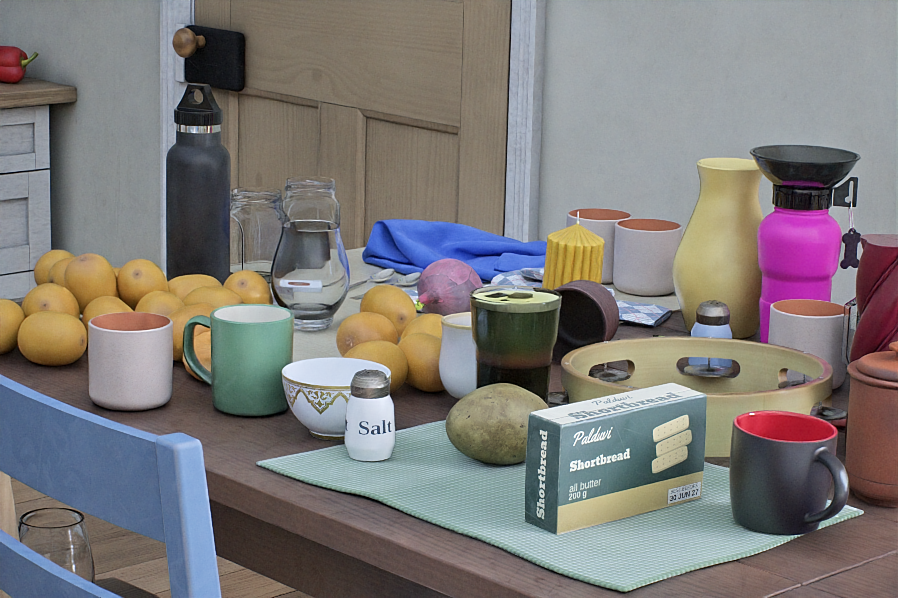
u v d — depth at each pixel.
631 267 2.615
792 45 3.060
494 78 3.497
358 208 3.786
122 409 2.096
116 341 2.078
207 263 2.530
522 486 1.904
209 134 2.509
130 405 2.092
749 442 1.778
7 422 1.660
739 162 2.460
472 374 2.103
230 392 2.087
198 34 4.001
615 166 3.333
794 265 2.313
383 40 3.678
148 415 2.091
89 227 4.389
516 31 3.434
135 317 2.152
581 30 3.347
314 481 1.897
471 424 1.927
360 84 3.735
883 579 1.707
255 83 3.942
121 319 2.150
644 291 2.617
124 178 4.278
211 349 2.101
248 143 3.997
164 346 2.099
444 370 2.124
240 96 3.995
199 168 2.503
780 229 2.314
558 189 3.427
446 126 3.596
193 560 1.516
